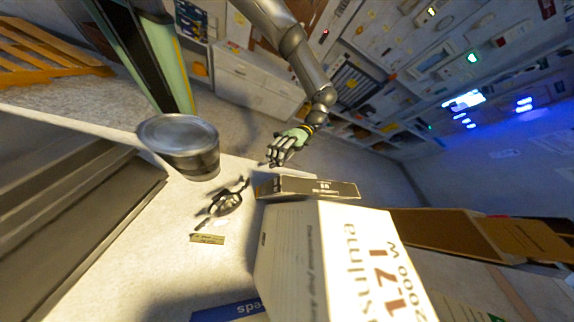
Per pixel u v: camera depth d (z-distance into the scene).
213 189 0.317
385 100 1.830
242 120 1.552
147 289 0.197
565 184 1.406
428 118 2.071
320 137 2.125
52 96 0.877
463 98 1.645
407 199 2.189
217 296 0.222
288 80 1.296
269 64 1.325
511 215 1.474
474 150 2.032
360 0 0.950
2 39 0.945
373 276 0.131
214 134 0.187
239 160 0.395
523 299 0.659
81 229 0.149
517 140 1.738
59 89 0.918
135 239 0.220
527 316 0.634
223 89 1.396
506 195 1.682
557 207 1.405
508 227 0.768
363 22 1.064
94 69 1.034
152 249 0.221
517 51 1.152
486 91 1.341
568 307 0.577
